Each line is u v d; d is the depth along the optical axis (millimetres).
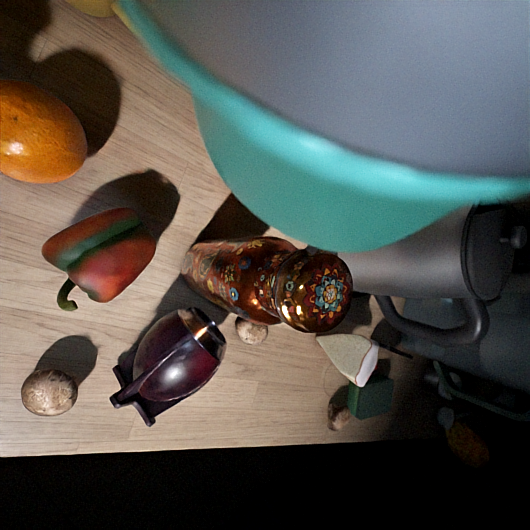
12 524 955
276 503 1435
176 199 323
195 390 278
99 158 281
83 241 224
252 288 193
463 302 332
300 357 439
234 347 375
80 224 231
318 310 160
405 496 2305
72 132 217
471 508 1736
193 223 336
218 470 1366
